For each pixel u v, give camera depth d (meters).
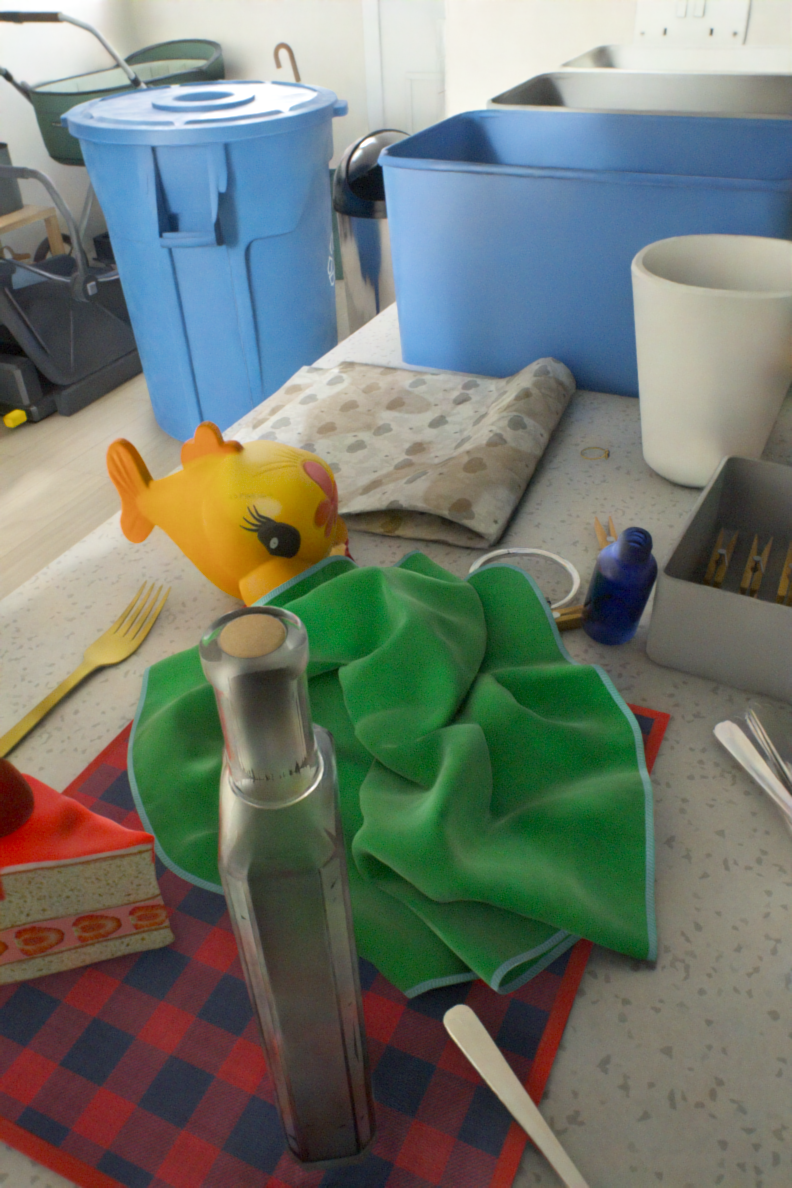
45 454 2.745
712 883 0.406
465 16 1.360
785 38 1.214
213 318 2.477
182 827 0.436
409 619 0.488
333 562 0.559
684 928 0.389
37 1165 0.325
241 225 2.334
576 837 0.408
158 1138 0.328
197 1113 0.334
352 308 3.078
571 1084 0.340
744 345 0.584
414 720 0.460
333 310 2.721
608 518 0.647
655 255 0.648
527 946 0.374
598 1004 0.364
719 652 0.495
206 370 2.571
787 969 0.373
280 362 2.599
